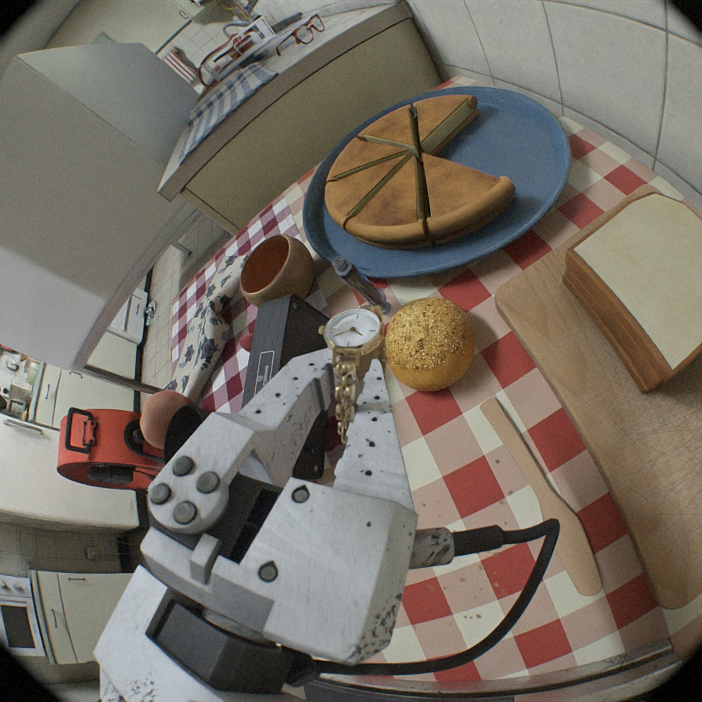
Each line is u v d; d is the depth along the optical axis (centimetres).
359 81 46.1
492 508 18.3
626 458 13.5
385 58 43.1
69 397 151.6
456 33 32.4
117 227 75.6
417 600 17.8
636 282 12.9
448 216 24.9
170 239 89.1
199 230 261.8
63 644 60.1
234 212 60.3
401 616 17.8
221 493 6.5
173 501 6.2
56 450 122.7
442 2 27.6
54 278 75.4
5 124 33.0
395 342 23.2
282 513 6.4
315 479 26.1
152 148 66.9
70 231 67.8
